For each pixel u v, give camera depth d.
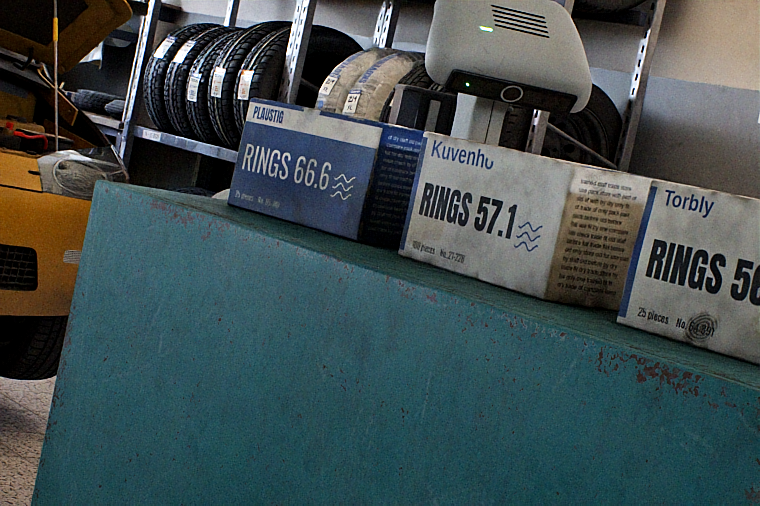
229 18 8.229
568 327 0.638
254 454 0.774
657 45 6.233
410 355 0.695
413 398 0.690
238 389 0.791
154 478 0.840
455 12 1.858
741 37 5.921
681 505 0.572
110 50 9.546
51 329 5.229
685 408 0.576
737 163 5.866
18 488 4.589
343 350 0.731
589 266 0.738
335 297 0.740
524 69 1.842
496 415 0.650
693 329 0.661
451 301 0.679
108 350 0.891
